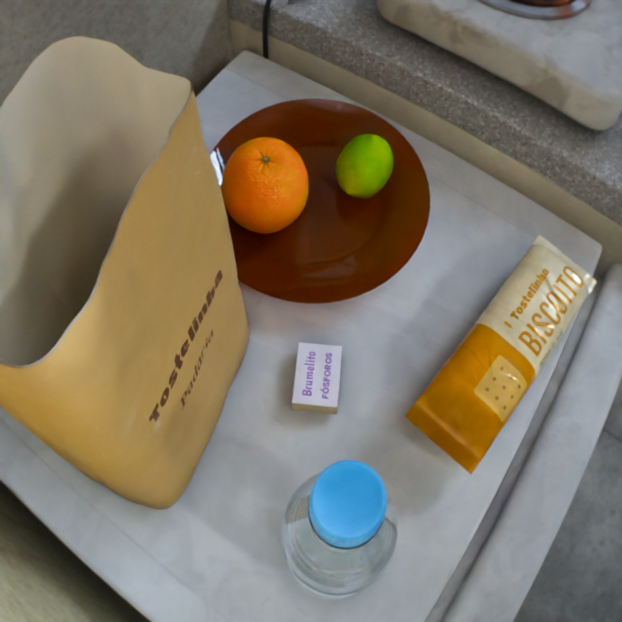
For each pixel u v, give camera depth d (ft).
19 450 1.604
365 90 2.112
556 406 1.636
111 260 0.832
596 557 3.956
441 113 1.971
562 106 1.741
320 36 2.035
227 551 1.490
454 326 1.719
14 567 1.342
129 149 1.265
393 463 1.569
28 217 1.151
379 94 2.085
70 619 1.320
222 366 1.514
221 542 1.499
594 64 1.671
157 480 1.318
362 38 1.977
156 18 1.901
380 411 1.627
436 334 1.711
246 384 1.670
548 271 1.537
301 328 1.731
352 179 1.781
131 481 1.238
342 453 1.585
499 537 1.492
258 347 1.712
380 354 1.692
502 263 1.797
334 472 0.858
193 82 2.277
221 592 1.447
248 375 1.680
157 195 0.898
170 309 1.095
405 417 1.618
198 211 1.076
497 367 1.435
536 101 1.851
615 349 1.684
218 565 1.475
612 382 1.645
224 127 2.040
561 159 1.779
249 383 1.671
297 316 1.746
